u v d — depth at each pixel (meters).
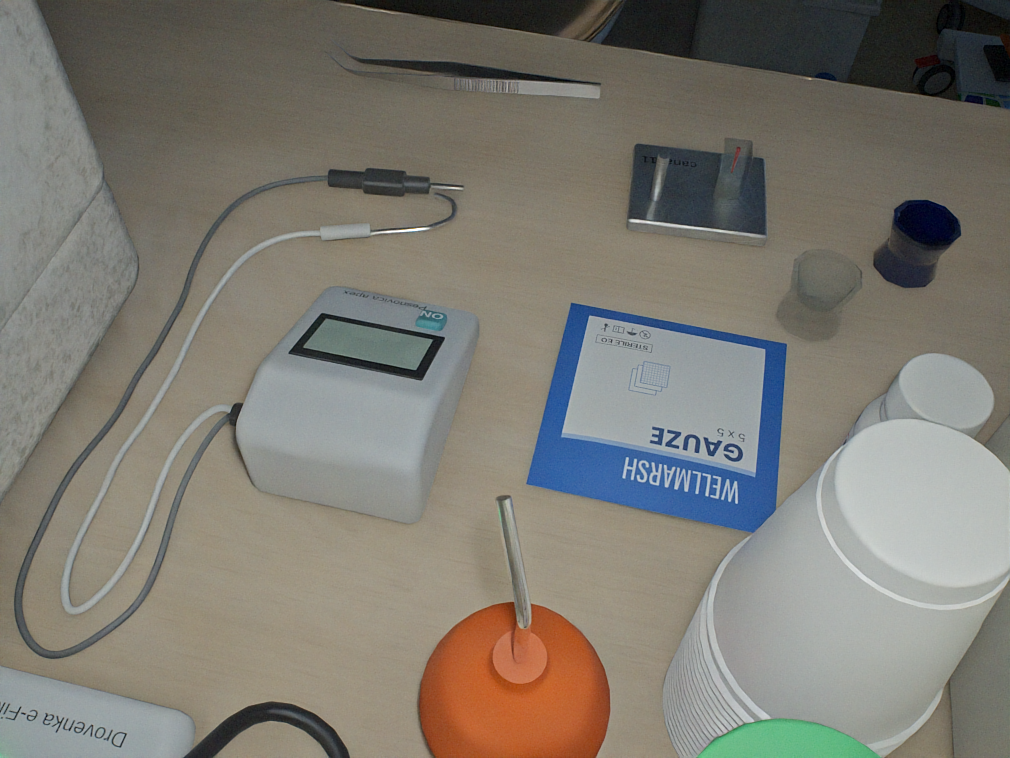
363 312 0.404
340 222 0.475
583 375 0.414
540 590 0.362
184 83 0.537
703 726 0.297
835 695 0.237
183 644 0.346
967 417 0.309
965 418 0.308
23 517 0.374
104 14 0.574
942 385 0.316
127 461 0.390
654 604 0.360
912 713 0.247
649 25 1.965
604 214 0.484
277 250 0.463
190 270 0.450
